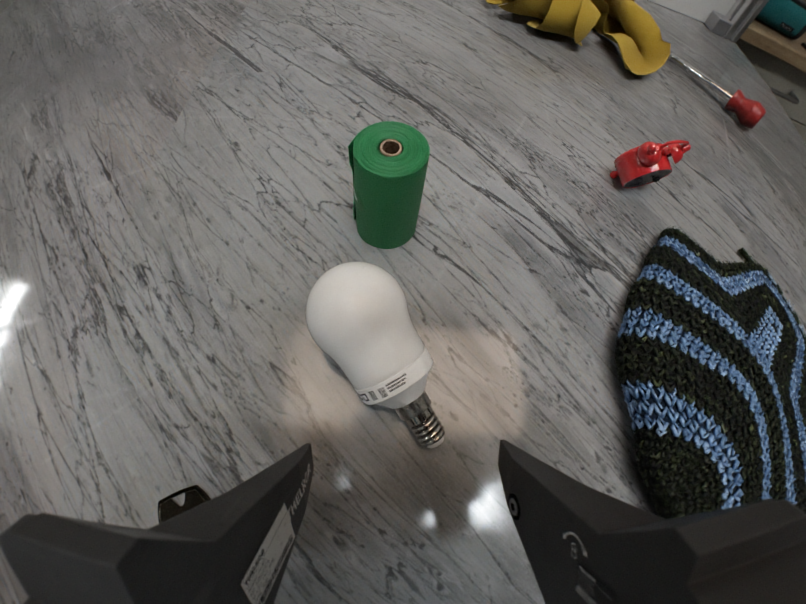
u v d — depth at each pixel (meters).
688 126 0.289
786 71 0.515
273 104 0.246
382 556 0.147
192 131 0.232
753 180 0.273
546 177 0.238
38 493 0.135
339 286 0.141
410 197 0.167
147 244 0.195
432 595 0.141
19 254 0.185
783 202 0.269
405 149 0.155
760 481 0.134
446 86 0.267
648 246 0.225
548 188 0.235
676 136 0.279
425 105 0.255
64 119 0.233
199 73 0.258
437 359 0.185
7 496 0.131
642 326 0.179
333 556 0.145
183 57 0.267
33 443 0.144
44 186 0.206
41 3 0.324
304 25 0.292
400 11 0.312
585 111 0.274
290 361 0.178
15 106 0.239
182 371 0.170
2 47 0.282
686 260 0.201
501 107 0.263
